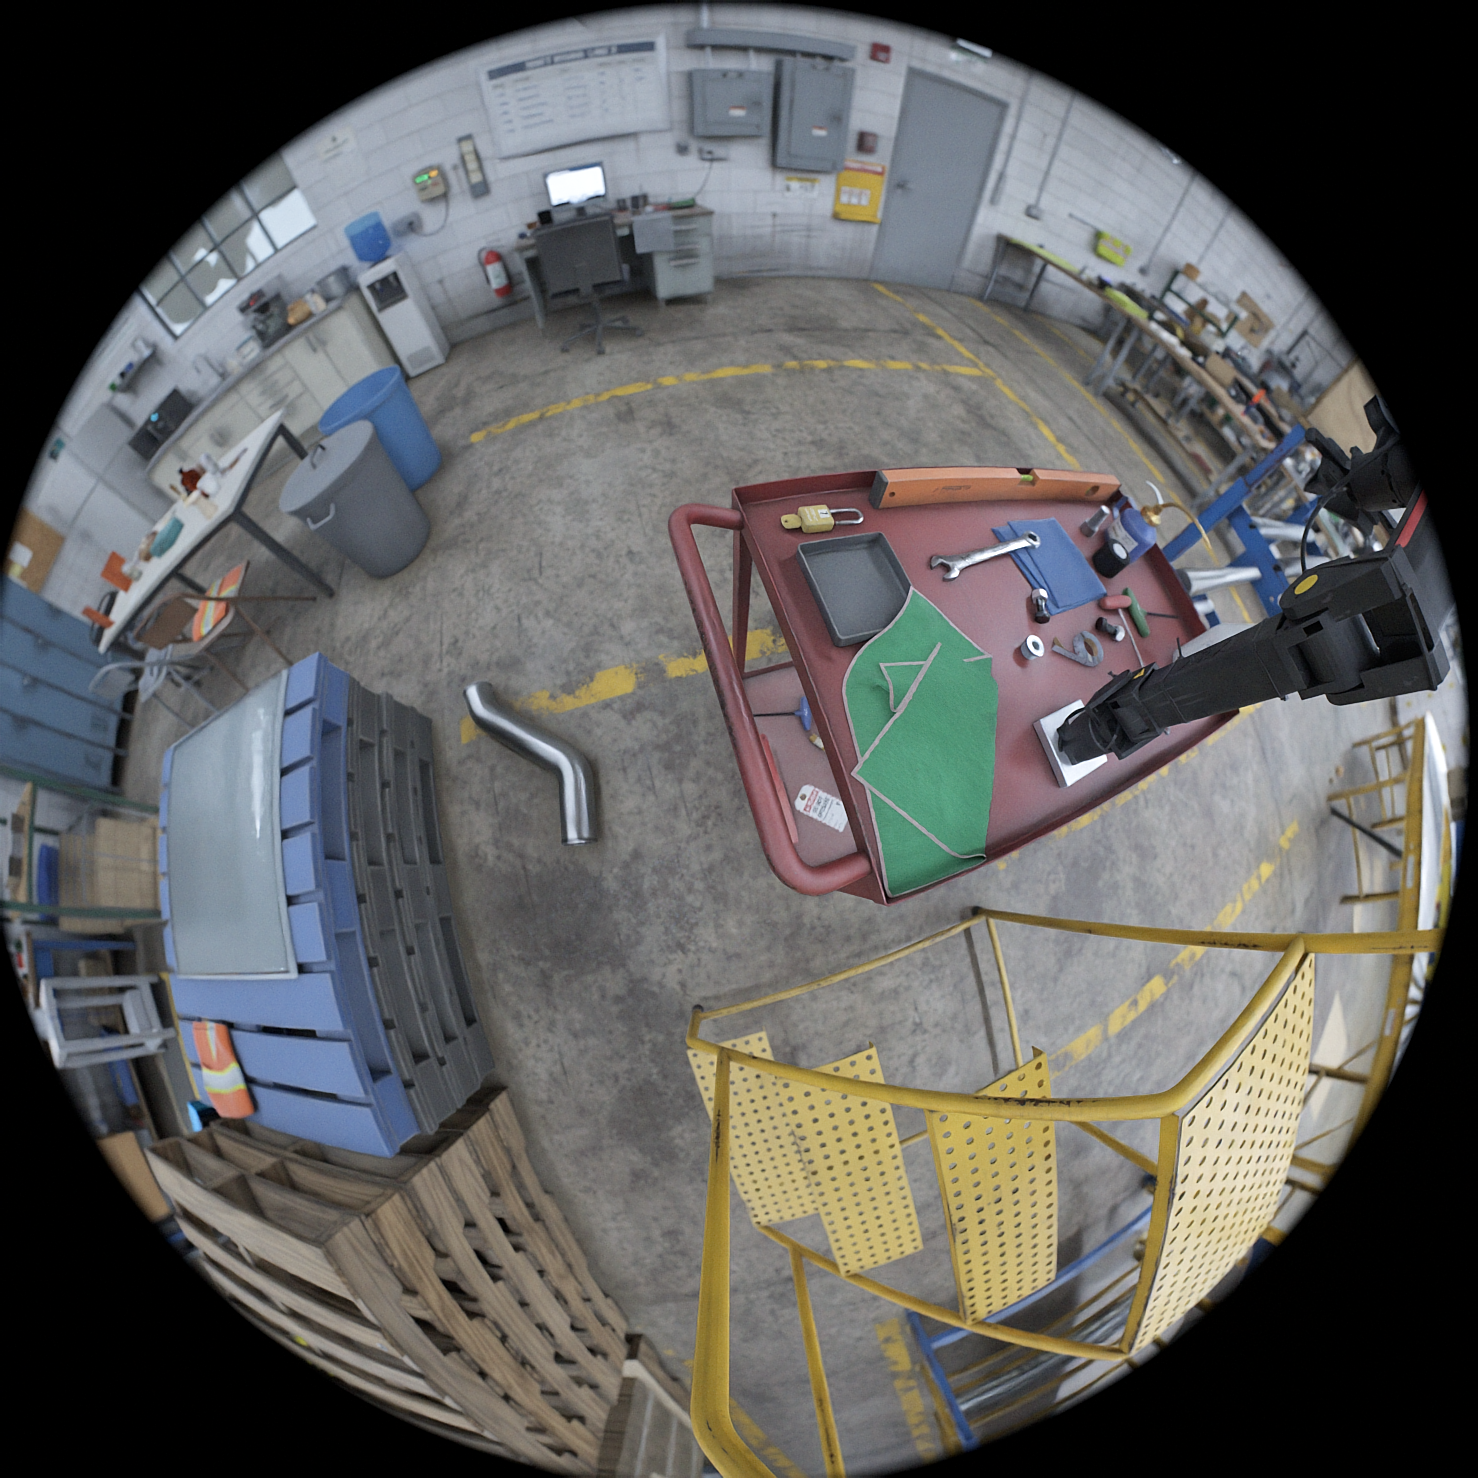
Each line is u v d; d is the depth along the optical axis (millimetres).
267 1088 506
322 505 1012
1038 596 516
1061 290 2206
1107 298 1370
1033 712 488
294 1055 543
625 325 1922
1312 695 128
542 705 1351
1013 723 485
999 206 1468
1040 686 498
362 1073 566
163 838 659
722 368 1864
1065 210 1276
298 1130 482
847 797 441
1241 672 193
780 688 1191
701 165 1324
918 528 563
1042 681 500
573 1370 382
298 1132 480
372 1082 578
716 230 1887
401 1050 700
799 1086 630
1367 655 77
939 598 531
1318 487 122
